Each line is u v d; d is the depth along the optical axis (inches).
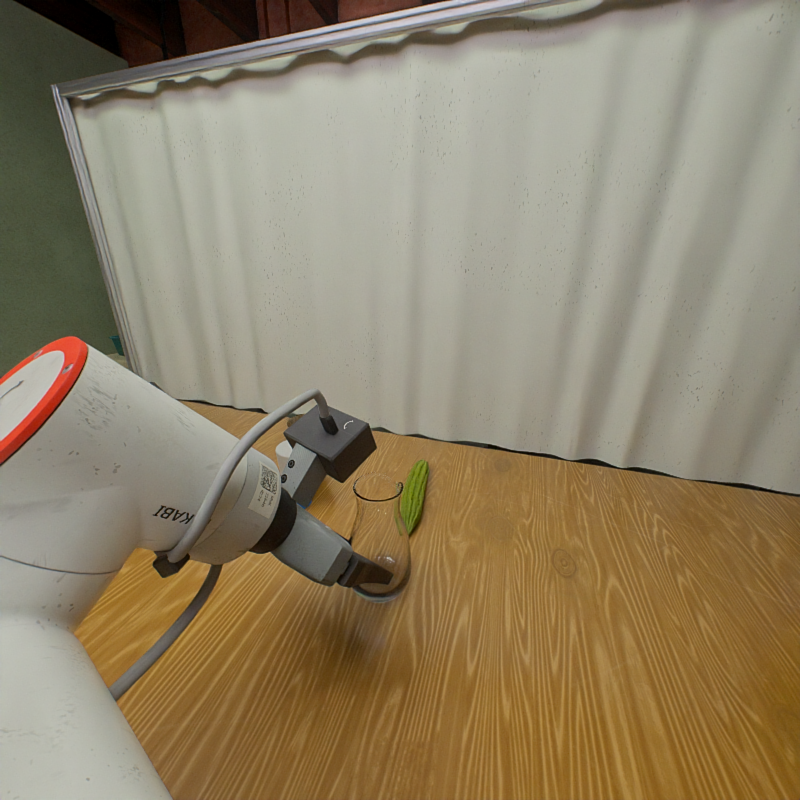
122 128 31.19
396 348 30.25
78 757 3.80
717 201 20.82
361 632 15.00
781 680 13.40
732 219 21.09
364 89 24.59
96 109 31.72
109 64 64.10
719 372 23.49
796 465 24.07
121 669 13.54
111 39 67.58
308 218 28.76
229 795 10.35
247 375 37.05
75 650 5.37
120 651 14.17
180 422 7.20
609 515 22.27
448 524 21.35
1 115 51.79
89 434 5.62
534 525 21.34
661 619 15.69
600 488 25.00
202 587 8.90
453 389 29.81
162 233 34.15
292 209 29.36
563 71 21.18
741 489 25.05
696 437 25.17
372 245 28.07
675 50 19.27
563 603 16.39
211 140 29.31
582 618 15.69
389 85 24.13
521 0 19.57
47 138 57.05
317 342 32.33
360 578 11.89
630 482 25.74
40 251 57.87
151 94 29.84
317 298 30.82
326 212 28.15
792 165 19.37
